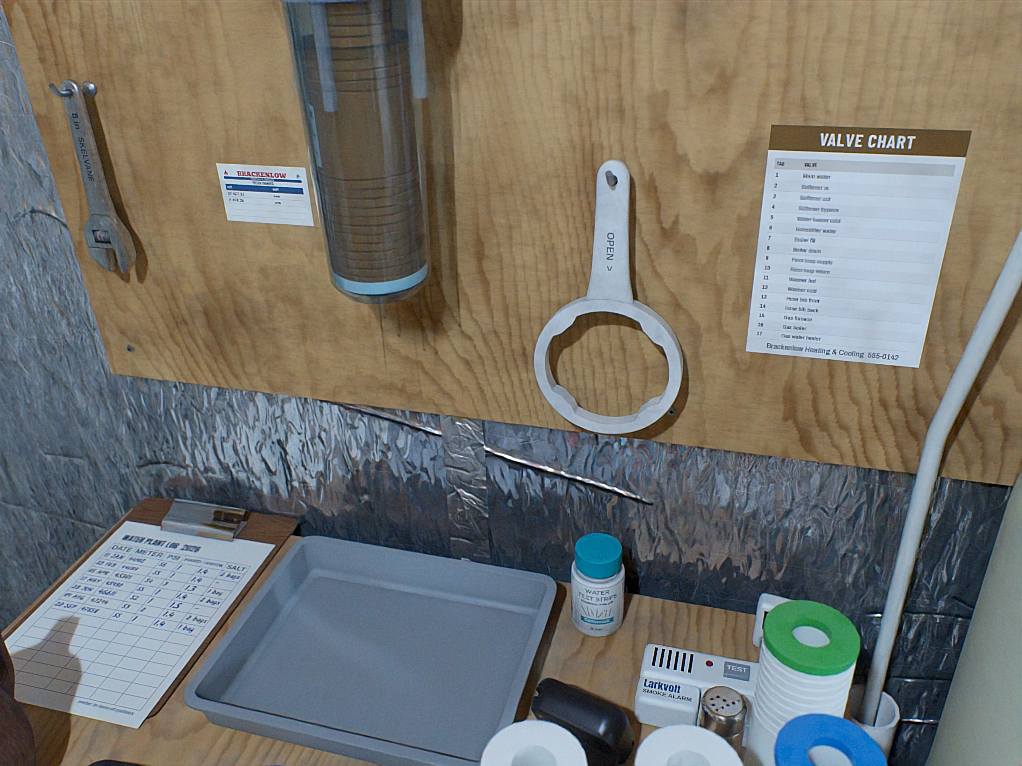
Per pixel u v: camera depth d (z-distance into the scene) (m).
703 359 0.838
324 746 0.812
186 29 0.822
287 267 0.922
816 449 0.851
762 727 0.636
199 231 0.931
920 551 0.892
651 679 0.840
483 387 0.927
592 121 0.757
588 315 0.850
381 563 1.007
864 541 0.908
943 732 0.768
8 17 0.870
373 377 0.961
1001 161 0.683
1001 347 0.753
